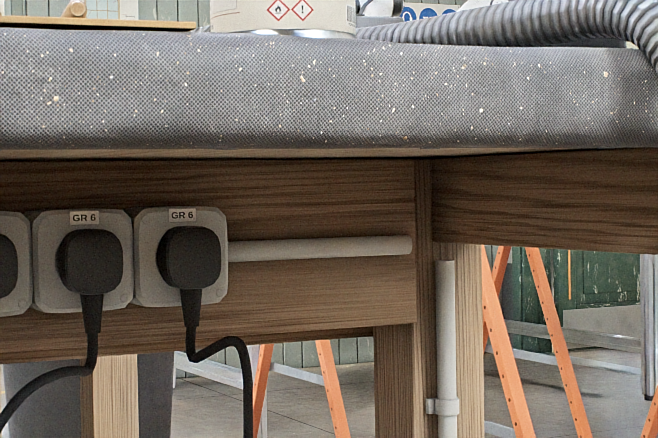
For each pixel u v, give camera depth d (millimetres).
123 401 1951
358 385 5468
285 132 604
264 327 1008
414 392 1080
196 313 908
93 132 564
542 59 664
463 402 1101
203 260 902
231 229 995
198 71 580
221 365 4501
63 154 817
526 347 6346
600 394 5123
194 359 907
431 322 1086
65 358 1033
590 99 675
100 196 949
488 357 6278
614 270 6524
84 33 562
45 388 3151
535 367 5908
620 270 6541
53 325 936
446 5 6342
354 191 1041
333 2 661
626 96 685
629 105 686
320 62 607
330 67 609
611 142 693
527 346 6349
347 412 4819
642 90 690
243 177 999
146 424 3227
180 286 898
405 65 629
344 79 613
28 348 928
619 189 867
